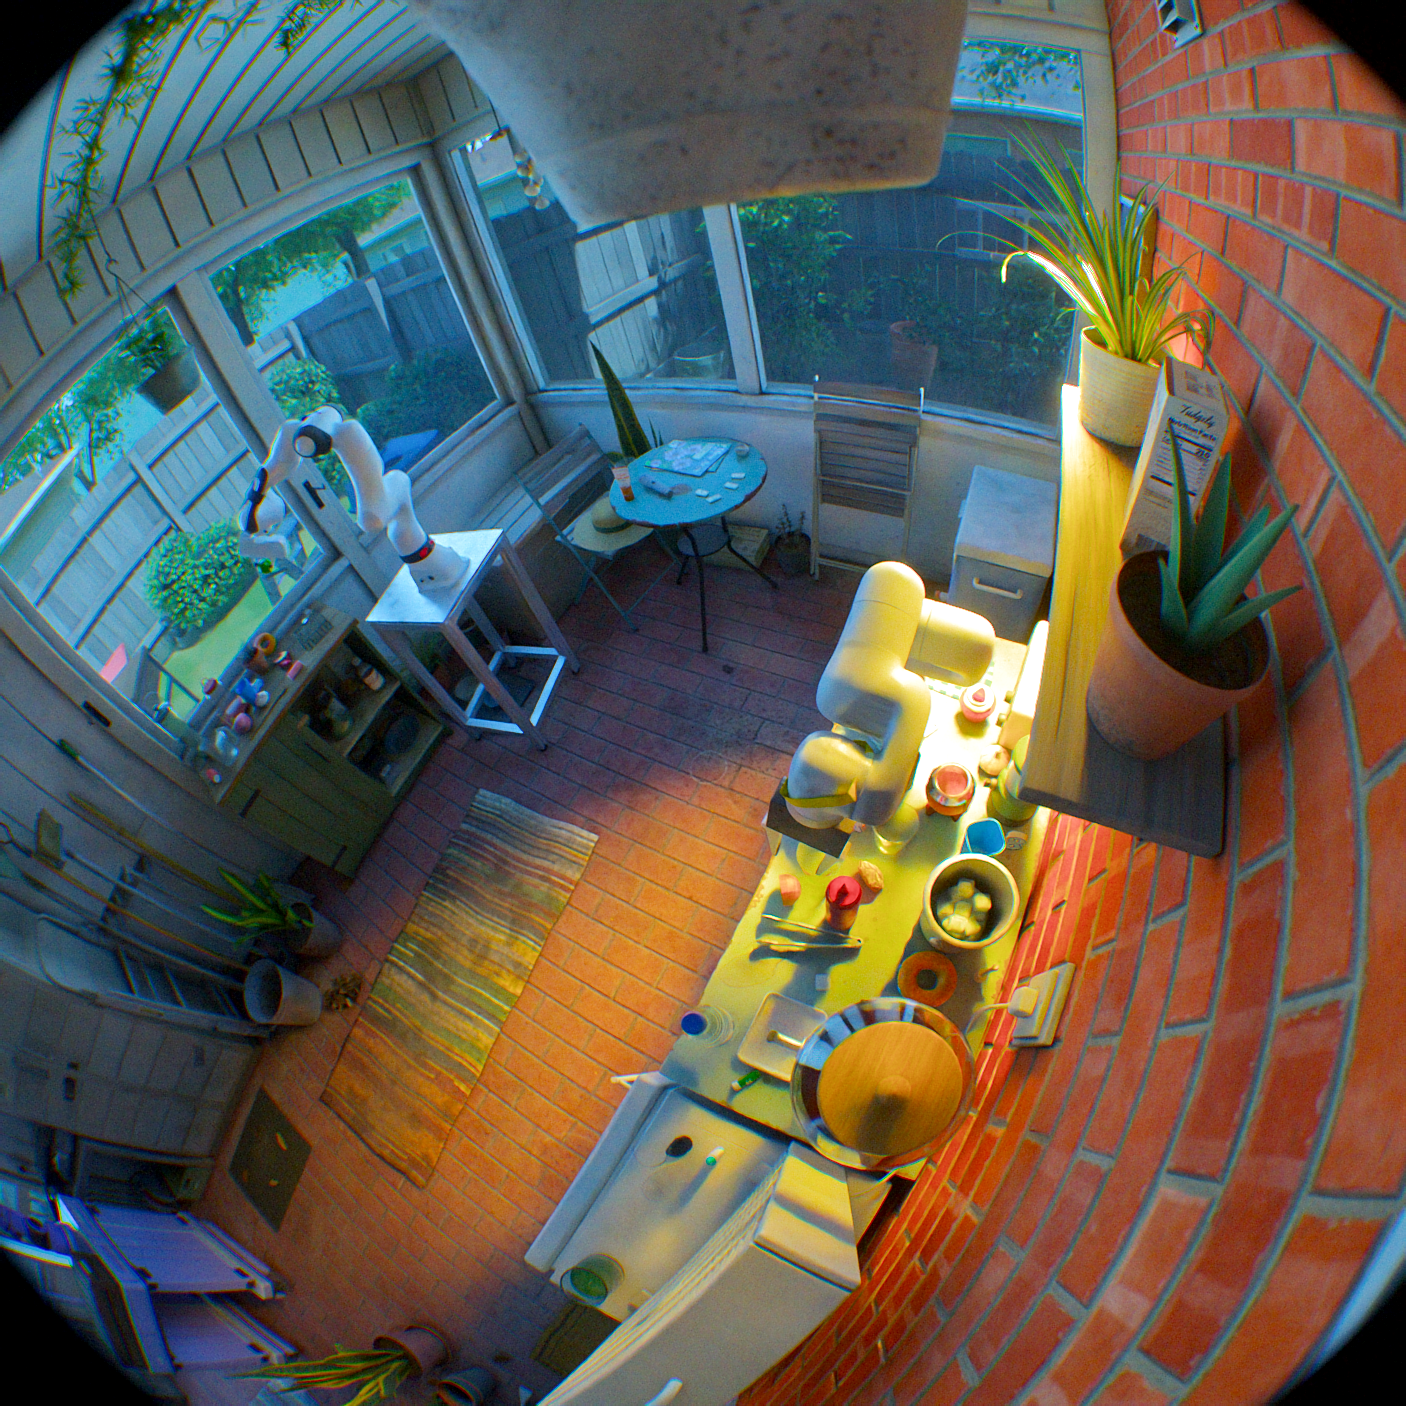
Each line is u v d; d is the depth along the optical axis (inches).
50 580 89.52
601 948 69.33
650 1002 64.17
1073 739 14.70
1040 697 15.79
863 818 22.28
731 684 90.82
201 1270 22.37
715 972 34.70
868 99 3.75
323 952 70.82
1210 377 13.49
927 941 33.25
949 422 69.63
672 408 91.32
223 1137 51.48
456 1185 50.35
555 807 83.14
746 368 78.69
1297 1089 4.38
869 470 80.38
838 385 73.11
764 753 82.44
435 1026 64.71
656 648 98.06
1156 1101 8.98
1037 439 64.88
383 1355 24.01
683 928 69.36
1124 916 17.22
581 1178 27.71
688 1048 31.89
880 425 76.35
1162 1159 7.18
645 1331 11.45
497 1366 30.94
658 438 99.04
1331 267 5.23
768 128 4.08
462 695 99.83
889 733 22.50
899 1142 14.73
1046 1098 15.78
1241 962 8.55
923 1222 18.82
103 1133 27.40
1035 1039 19.41
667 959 67.29
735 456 79.93
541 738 87.83
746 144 4.29
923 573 95.93
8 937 24.07
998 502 62.19
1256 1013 7.01
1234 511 14.91
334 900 79.00
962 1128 22.95
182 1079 45.85
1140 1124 9.01
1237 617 9.29
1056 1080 15.90
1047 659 16.48
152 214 24.65
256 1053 61.42
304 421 47.54
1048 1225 9.58
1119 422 21.54
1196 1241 4.08
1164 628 11.44
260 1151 50.79
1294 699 9.74
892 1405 6.86
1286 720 9.99
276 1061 61.68
